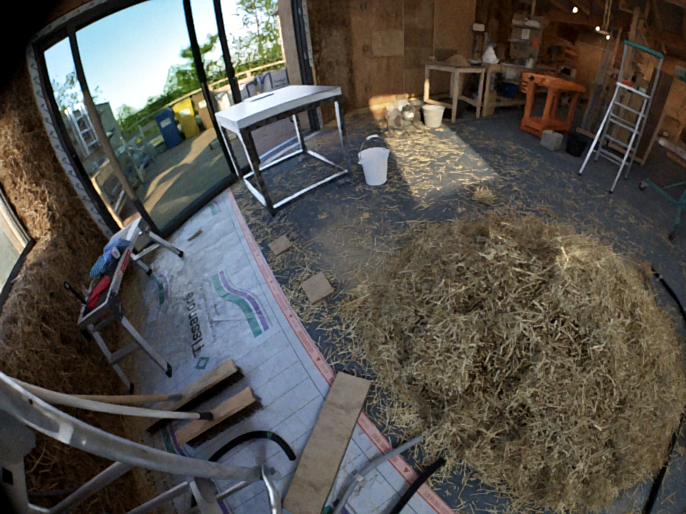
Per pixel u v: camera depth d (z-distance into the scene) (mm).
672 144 5032
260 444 843
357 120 3217
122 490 437
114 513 303
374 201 1846
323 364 1082
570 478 709
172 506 574
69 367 479
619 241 1649
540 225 1560
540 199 1928
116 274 767
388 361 1092
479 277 1039
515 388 842
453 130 2897
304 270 1422
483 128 3015
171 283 1363
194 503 603
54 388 332
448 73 4042
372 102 3616
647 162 3070
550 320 872
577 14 3409
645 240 1685
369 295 1320
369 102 3580
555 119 3173
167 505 568
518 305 939
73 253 743
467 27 3450
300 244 1559
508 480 785
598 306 811
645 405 756
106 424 581
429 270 1231
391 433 910
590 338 856
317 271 1421
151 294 1294
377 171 1890
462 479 801
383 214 1744
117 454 199
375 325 1213
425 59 3556
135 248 1437
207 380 893
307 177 2132
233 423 869
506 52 4415
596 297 778
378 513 715
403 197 1879
